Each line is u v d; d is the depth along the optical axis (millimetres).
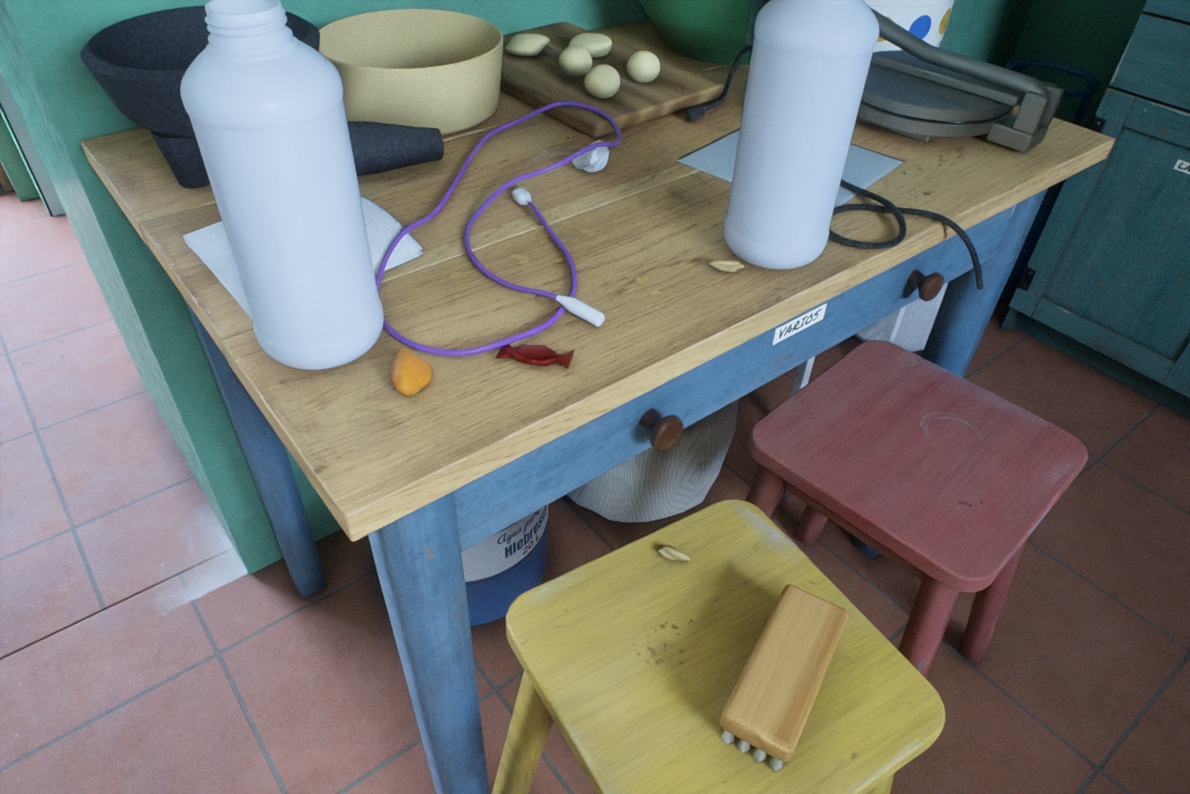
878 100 854
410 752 1094
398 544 548
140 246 920
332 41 875
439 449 494
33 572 1297
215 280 627
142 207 710
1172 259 1531
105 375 1668
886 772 645
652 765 641
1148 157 1496
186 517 1391
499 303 614
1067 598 1315
